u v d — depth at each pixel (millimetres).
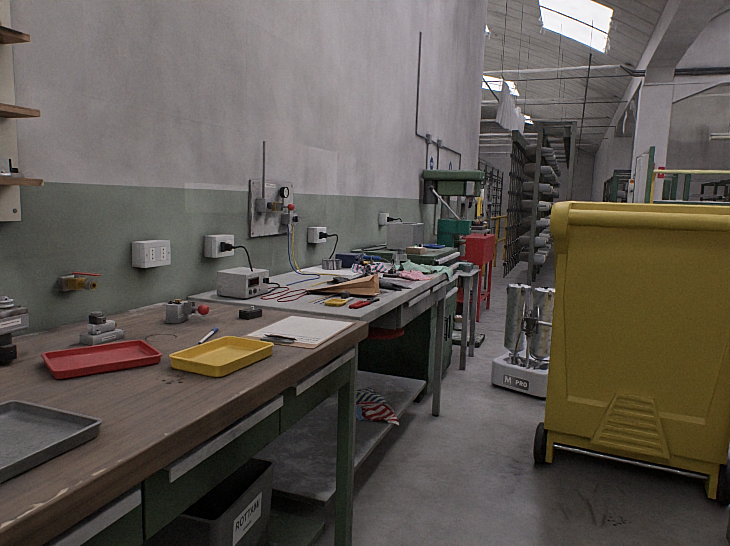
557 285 2491
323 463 2204
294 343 1402
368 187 3702
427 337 3356
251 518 1555
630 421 2421
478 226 4756
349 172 3369
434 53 5047
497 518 2204
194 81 1956
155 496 880
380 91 3773
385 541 2032
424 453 2750
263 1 2329
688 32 6394
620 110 12397
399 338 3421
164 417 921
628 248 2365
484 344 4907
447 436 2958
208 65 2022
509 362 3891
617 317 2420
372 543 2017
